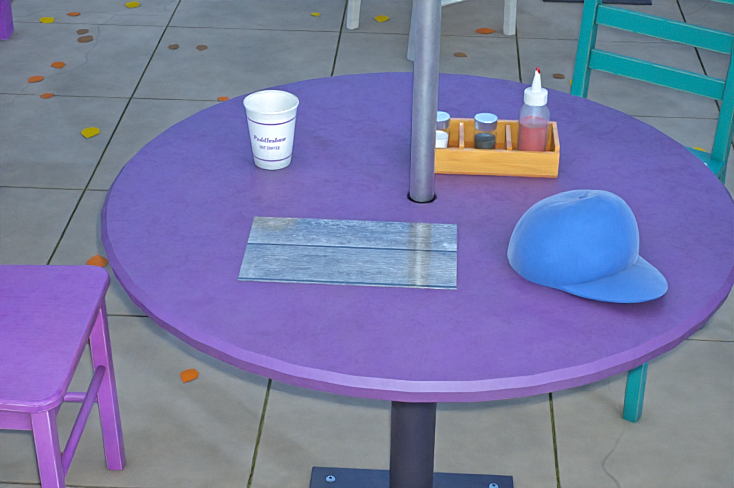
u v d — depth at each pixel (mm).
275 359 1781
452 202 2153
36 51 4562
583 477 2714
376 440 2807
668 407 2915
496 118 2233
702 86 2897
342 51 4591
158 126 4075
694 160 2289
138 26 4766
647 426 2857
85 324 2350
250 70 4444
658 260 2007
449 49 4617
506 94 2511
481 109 2454
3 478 2690
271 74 4418
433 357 1788
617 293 1894
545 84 4375
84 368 3012
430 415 2354
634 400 2842
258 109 2251
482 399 1755
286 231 2065
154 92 4286
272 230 2068
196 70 4439
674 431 2844
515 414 2888
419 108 2073
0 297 2420
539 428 2848
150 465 2730
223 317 1863
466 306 1894
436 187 2195
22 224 3559
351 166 2255
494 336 1832
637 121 2418
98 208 3637
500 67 4489
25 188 3730
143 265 1978
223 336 1824
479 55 4575
